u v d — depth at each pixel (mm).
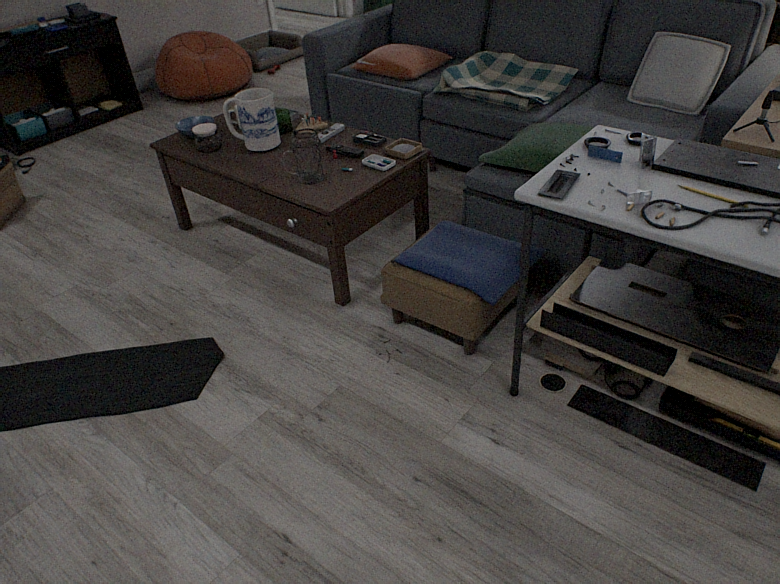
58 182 3467
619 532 1593
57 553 1639
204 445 1902
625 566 1521
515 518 1642
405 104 3140
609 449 1801
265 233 2891
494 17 3240
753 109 1845
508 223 2326
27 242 2954
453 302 2011
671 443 1801
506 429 1883
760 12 2545
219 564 1587
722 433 1802
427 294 2066
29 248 2908
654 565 1518
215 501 1739
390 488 1739
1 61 3532
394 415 1953
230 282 2590
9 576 1595
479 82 3050
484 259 2117
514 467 1771
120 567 1597
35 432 1985
